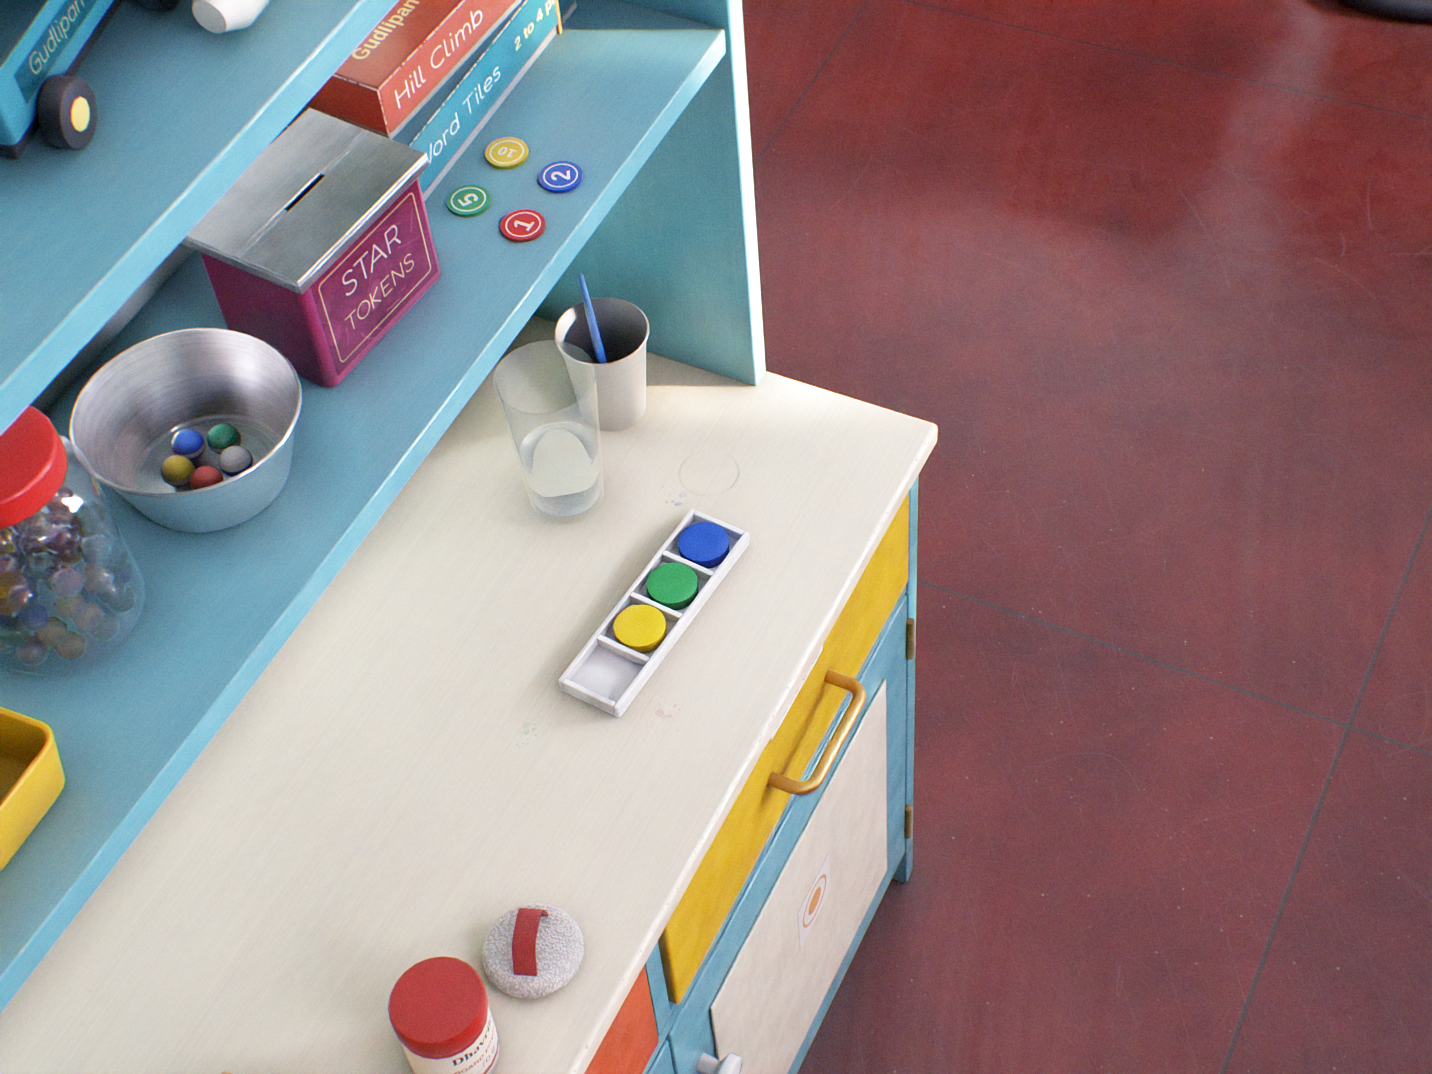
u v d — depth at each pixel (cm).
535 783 135.3
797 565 145.0
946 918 200.8
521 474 152.0
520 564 146.7
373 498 108.5
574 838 132.5
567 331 151.2
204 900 131.6
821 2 290.0
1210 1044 191.4
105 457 107.9
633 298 154.6
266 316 111.1
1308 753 209.7
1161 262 254.1
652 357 158.5
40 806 96.4
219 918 130.8
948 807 208.4
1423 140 263.9
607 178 122.7
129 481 109.4
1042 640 220.3
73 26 88.2
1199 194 261.0
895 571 159.6
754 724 137.0
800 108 276.5
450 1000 118.1
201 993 127.7
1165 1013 193.5
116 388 109.0
